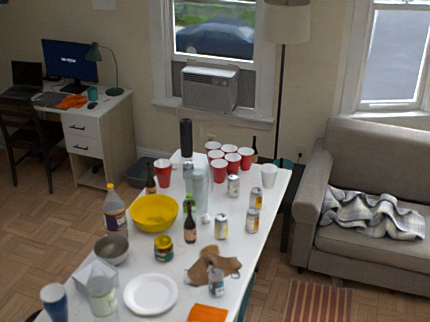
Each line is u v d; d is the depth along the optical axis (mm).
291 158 3657
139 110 3936
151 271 2023
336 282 2877
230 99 3438
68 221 3475
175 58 3603
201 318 1797
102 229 3400
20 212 3562
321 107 3351
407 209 2892
